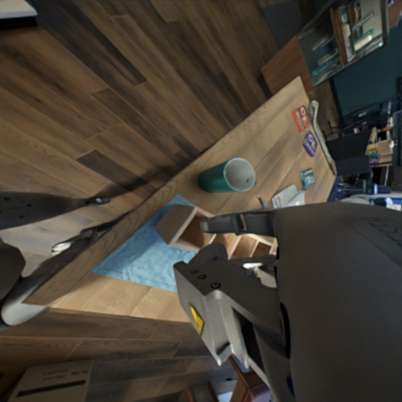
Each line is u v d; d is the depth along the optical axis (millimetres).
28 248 657
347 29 1194
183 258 263
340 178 3697
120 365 883
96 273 190
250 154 370
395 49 2323
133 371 927
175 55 1047
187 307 55
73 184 741
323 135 2905
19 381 616
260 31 1627
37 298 159
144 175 941
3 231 615
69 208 361
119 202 862
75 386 669
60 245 451
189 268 61
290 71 1391
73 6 727
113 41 828
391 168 3821
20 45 631
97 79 789
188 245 167
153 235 231
